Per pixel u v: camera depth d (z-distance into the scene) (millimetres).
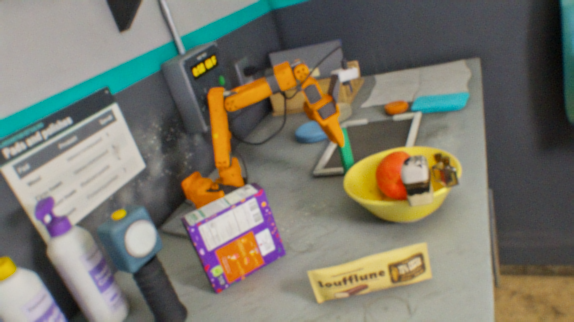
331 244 728
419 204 619
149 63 965
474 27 1366
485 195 735
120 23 880
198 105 1014
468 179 791
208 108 1049
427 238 676
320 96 778
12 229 664
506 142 1504
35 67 720
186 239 871
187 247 843
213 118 788
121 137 870
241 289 687
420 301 568
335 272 579
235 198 679
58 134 744
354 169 790
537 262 1686
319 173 949
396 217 690
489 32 1359
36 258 694
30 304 567
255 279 700
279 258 732
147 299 627
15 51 691
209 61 1068
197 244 654
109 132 844
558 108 1398
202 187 873
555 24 1291
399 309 565
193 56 1012
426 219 719
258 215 691
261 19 1472
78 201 769
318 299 612
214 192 865
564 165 1477
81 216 772
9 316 558
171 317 643
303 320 593
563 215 1562
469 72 1277
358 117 1209
